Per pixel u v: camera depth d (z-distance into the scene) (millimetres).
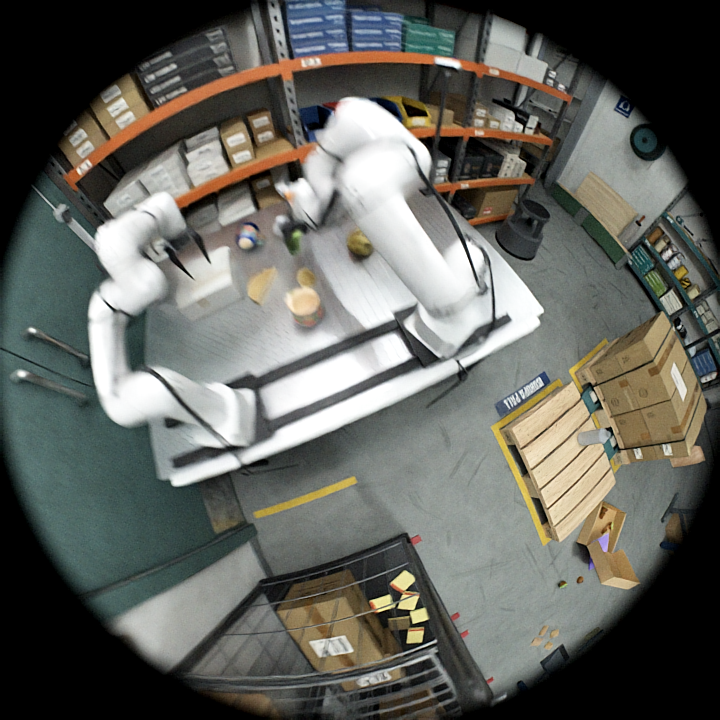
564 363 1379
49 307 374
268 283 701
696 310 970
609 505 916
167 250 482
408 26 384
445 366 609
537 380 1348
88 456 414
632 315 1512
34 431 253
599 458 995
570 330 1471
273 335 658
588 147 1466
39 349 322
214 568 673
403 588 805
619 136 1025
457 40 527
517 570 922
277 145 845
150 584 354
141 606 287
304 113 842
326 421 570
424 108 822
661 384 686
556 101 1384
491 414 1292
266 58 555
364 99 857
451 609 872
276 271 730
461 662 204
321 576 850
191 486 850
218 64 358
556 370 1364
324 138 278
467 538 1041
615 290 1622
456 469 1193
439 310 336
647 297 1600
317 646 531
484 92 994
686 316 1183
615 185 1446
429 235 785
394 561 872
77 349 486
